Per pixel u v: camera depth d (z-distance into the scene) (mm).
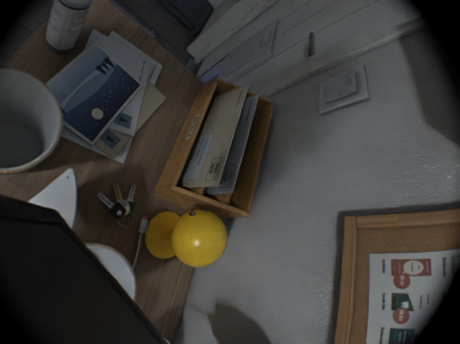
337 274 243
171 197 376
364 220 234
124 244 336
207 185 339
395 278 190
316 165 338
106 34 366
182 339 352
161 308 356
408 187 230
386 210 237
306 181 337
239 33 1336
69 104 305
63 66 312
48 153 198
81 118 314
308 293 255
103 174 333
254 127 460
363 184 271
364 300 201
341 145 322
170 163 392
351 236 236
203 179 351
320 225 287
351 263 222
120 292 66
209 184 337
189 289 401
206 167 363
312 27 760
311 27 765
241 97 414
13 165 252
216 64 1302
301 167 357
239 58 1063
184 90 468
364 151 291
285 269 292
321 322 228
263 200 381
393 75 308
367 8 590
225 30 1443
